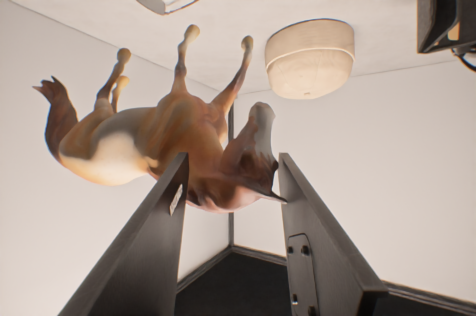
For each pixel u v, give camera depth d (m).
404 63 0.633
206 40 0.501
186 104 0.129
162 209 0.067
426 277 0.646
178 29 0.456
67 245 0.442
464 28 0.312
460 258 0.609
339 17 0.417
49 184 0.416
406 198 0.669
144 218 0.055
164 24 0.438
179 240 0.088
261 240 0.915
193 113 0.129
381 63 0.633
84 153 0.145
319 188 0.798
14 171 0.374
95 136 0.144
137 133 0.137
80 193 0.462
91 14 0.406
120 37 0.487
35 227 0.398
